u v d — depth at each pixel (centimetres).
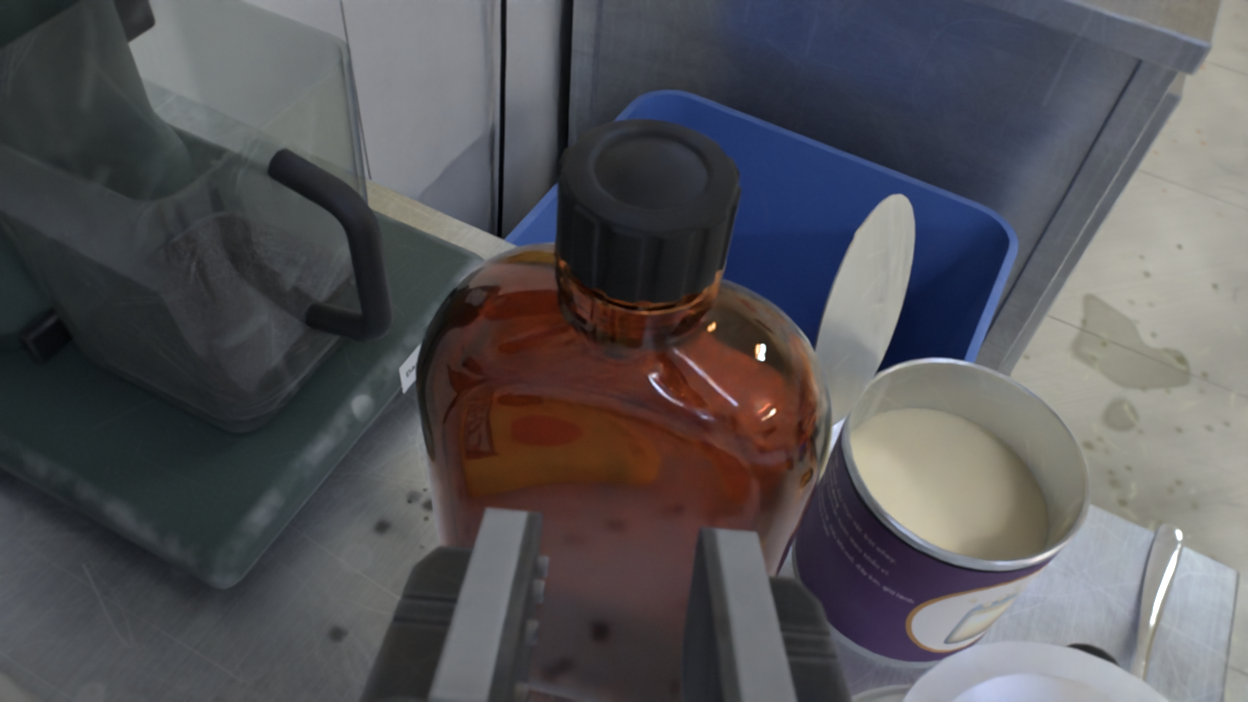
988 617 30.9
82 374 35.1
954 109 88.0
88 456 33.0
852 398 30.2
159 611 32.8
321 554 34.6
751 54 94.5
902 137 92.6
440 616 10.0
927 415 33.9
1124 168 86.4
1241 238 181.1
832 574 32.2
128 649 31.9
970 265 89.6
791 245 99.1
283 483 33.0
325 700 31.4
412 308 38.3
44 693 30.9
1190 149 197.7
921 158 93.1
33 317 35.0
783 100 96.3
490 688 8.5
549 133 114.1
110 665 31.6
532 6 97.5
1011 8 77.7
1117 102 79.9
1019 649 18.7
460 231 45.4
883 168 88.5
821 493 32.3
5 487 35.4
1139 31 74.1
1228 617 35.5
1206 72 216.5
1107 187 85.0
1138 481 144.1
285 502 32.9
